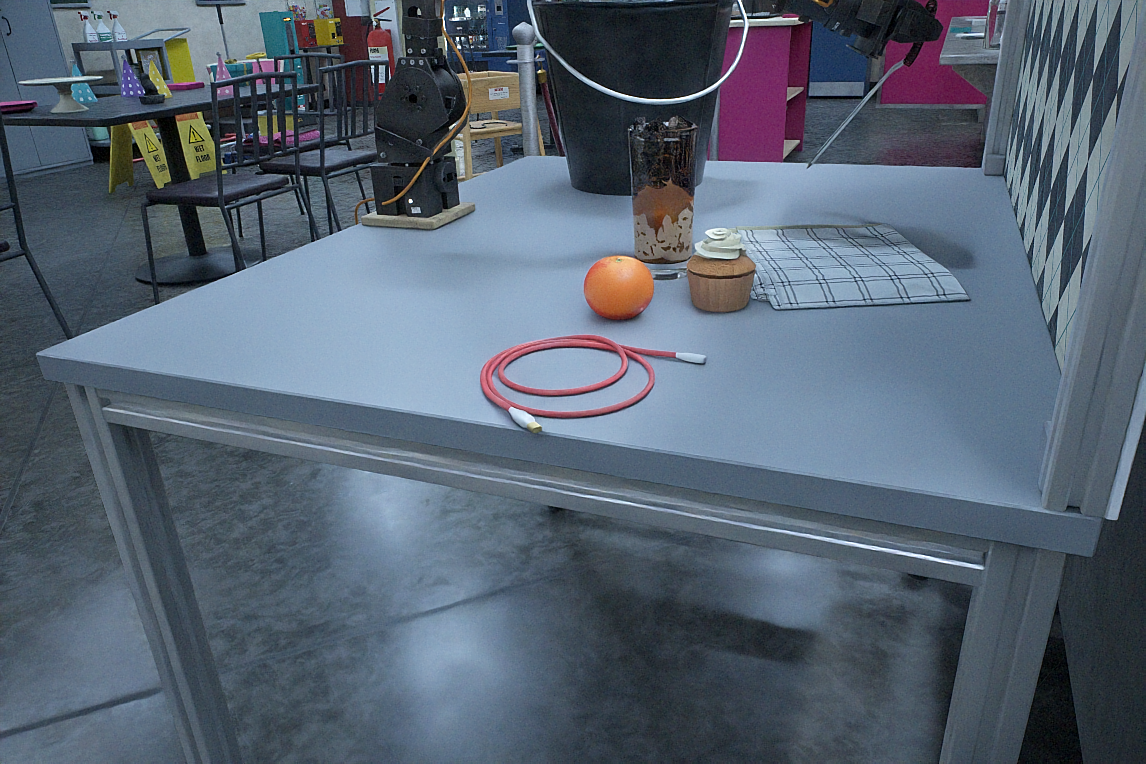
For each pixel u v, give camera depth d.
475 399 0.617
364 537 1.812
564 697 1.371
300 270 0.948
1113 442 0.431
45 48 6.296
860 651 1.441
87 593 1.671
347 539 1.807
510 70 9.944
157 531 0.840
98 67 7.185
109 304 3.385
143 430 0.799
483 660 1.456
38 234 4.573
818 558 1.682
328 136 4.328
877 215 1.075
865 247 0.882
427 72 1.043
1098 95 0.616
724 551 1.716
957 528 0.482
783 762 1.239
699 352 0.683
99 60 7.185
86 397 0.766
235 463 2.135
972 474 0.496
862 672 1.396
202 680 0.921
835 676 1.390
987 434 0.539
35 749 1.316
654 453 0.539
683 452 0.533
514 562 1.710
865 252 0.865
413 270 0.930
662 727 1.307
